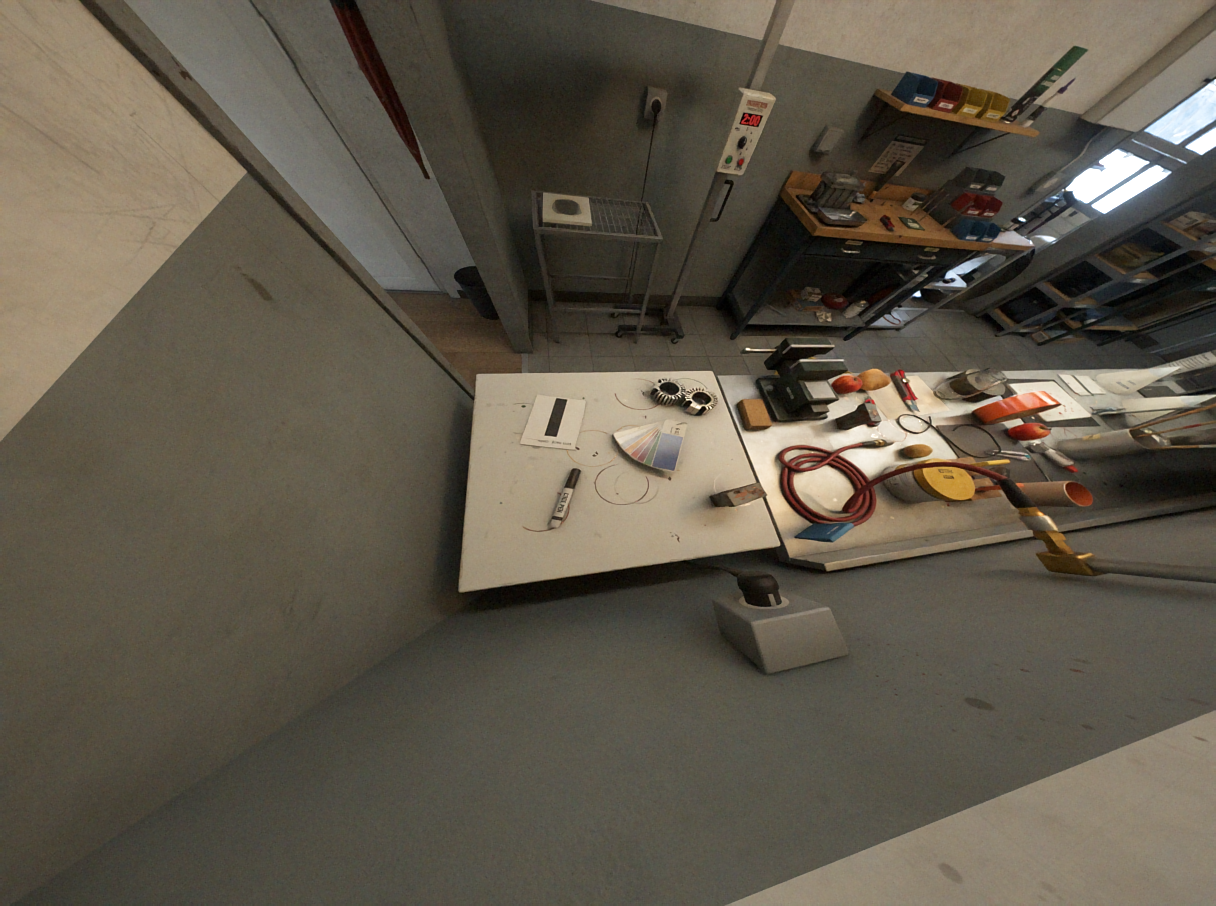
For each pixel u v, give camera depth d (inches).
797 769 5.41
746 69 41.57
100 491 5.89
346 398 12.41
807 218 52.43
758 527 18.78
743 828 4.53
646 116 44.29
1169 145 105.97
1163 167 107.52
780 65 41.54
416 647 13.74
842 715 6.61
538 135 46.13
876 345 92.05
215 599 7.46
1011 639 8.92
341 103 40.56
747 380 29.18
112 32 6.76
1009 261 71.23
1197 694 6.11
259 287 9.40
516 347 67.37
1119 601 10.59
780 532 22.02
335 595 10.84
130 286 6.62
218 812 5.87
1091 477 29.60
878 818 4.46
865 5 37.22
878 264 78.20
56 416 5.49
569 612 16.55
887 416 29.53
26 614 4.99
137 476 6.40
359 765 6.71
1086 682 6.80
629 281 76.67
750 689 7.90
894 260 61.23
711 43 38.90
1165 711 5.78
